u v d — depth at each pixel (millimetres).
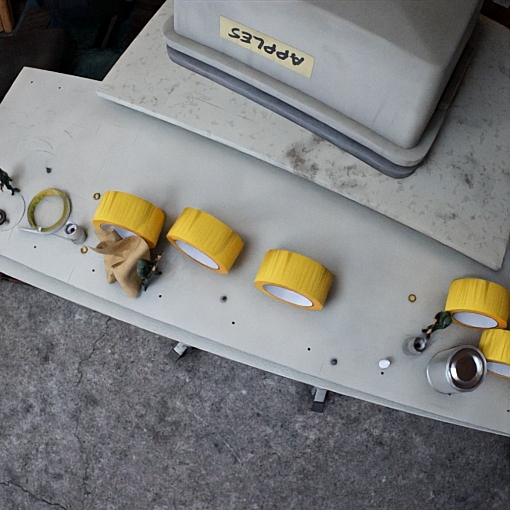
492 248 723
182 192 816
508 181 758
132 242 733
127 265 713
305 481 1616
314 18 582
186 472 1632
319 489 1605
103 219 690
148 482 1620
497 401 703
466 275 767
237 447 1658
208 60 763
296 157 772
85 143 850
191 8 695
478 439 1633
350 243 786
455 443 1634
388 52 560
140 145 845
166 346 1768
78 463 1639
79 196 819
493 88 817
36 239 797
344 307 756
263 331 747
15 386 1723
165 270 778
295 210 804
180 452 1654
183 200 812
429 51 544
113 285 772
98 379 1733
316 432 1668
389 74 592
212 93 811
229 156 835
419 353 710
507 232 731
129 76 828
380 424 1669
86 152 844
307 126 776
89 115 868
